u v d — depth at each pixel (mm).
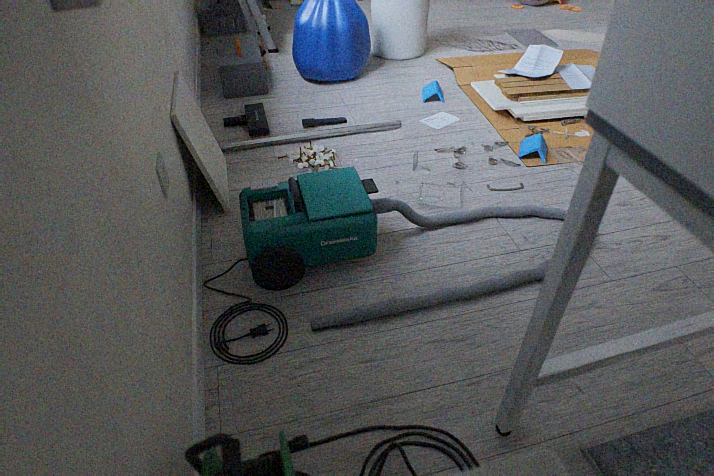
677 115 458
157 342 848
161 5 1608
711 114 422
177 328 1032
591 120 585
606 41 528
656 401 1106
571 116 2155
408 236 1575
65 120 587
